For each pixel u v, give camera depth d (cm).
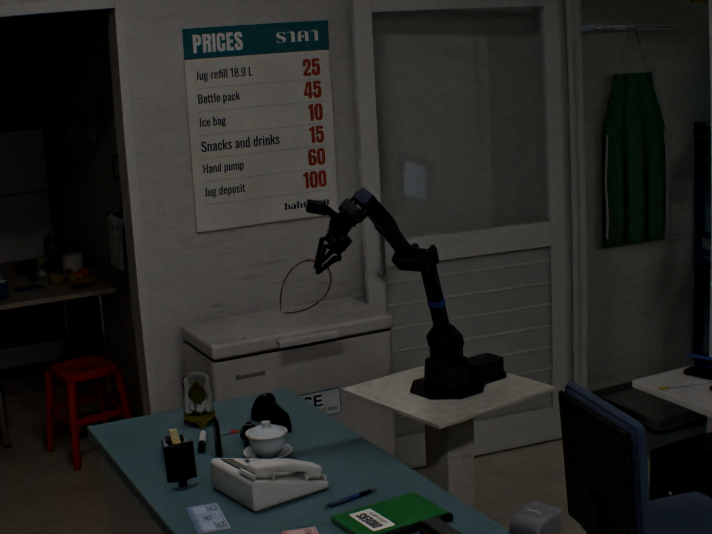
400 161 487.1
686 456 399.8
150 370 451.6
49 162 677.9
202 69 439.3
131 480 266.7
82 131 583.3
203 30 436.7
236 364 414.2
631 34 531.8
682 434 518.2
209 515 245.0
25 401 618.2
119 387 526.2
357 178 479.2
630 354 564.8
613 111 529.0
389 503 243.8
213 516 244.4
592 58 523.7
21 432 568.4
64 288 557.9
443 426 292.8
